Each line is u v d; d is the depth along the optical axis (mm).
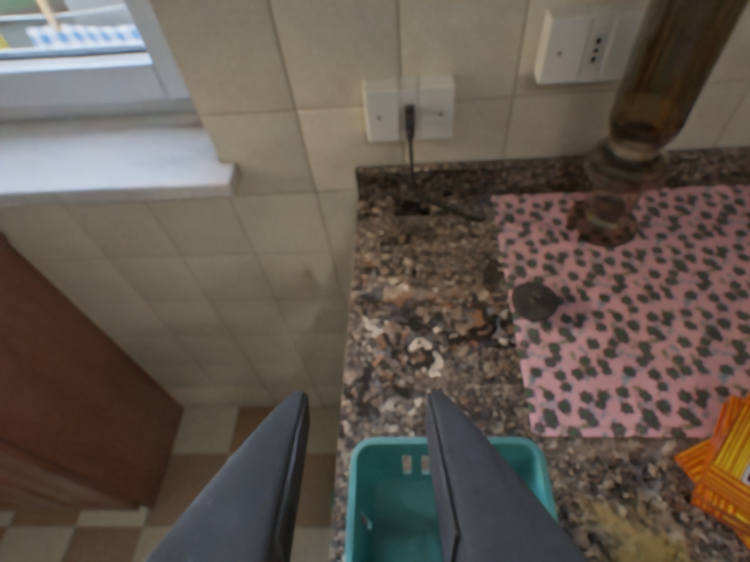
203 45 581
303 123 663
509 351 557
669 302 580
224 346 1191
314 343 1166
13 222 847
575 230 656
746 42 563
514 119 650
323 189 761
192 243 877
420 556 432
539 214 691
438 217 706
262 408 1501
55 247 899
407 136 585
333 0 536
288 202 786
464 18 547
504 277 626
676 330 555
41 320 959
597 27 523
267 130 675
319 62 593
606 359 539
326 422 1454
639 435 484
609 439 485
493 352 558
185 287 990
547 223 679
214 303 1036
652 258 624
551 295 585
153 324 1114
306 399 159
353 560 367
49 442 972
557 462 475
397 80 601
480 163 699
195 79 617
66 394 1020
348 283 963
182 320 1097
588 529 437
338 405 1476
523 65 589
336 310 1045
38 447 945
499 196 722
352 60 590
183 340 1172
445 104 602
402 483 472
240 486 123
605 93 617
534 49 573
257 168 731
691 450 462
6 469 973
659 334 554
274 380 1344
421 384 540
